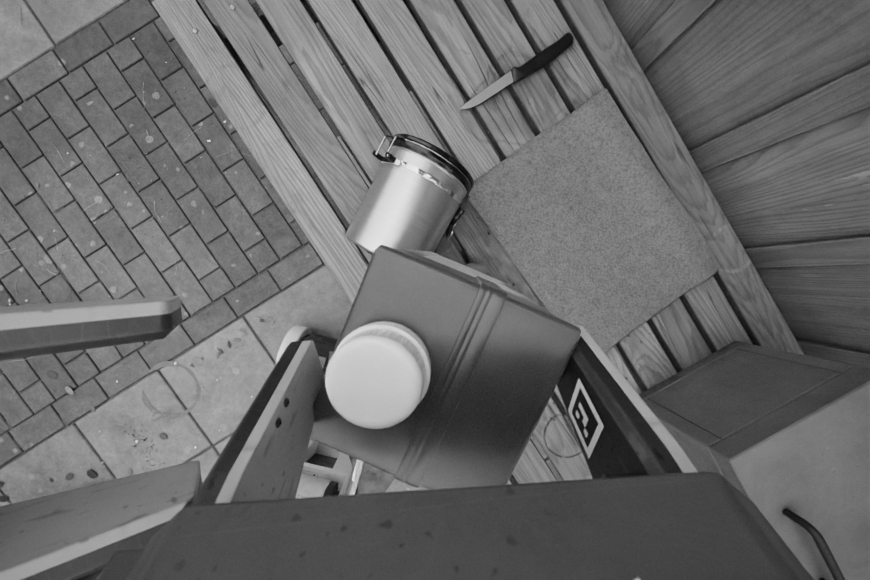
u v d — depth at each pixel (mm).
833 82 372
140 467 1350
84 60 1259
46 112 1266
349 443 113
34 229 1287
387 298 106
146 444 1345
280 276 1326
